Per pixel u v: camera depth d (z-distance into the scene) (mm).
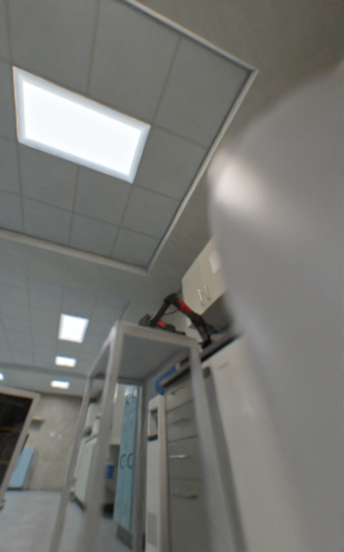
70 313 4026
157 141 1901
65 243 2790
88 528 539
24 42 1487
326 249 160
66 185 2223
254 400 746
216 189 424
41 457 6405
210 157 1860
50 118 1801
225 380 910
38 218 2526
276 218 218
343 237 152
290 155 233
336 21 1275
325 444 134
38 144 1949
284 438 176
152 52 1502
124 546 1723
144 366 1356
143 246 2782
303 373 156
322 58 1388
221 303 1668
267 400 206
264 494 626
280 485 591
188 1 1240
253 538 621
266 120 331
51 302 3784
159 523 1468
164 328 1661
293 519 541
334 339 139
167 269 2859
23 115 1793
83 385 6843
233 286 289
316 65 1412
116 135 1876
